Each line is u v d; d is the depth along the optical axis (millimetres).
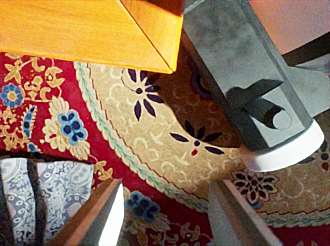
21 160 747
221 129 680
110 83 713
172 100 691
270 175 675
